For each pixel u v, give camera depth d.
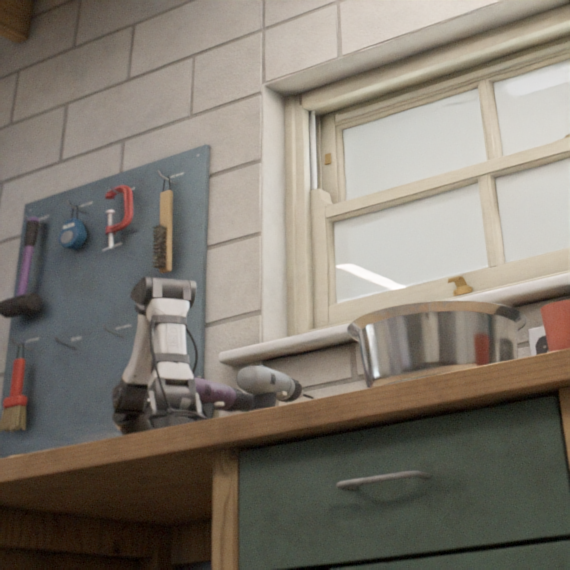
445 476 1.428
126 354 2.632
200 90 2.947
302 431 1.529
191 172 2.799
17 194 3.145
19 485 1.811
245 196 2.691
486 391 1.402
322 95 2.838
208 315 2.581
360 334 1.620
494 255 2.405
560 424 1.384
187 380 1.964
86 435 2.581
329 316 2.548
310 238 2.673
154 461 1.685
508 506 1.368
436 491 1.425
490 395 1.404
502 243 2.425
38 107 3.280
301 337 2.359
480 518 1.379
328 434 1.578
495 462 1.403
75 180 3.042
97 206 2.922
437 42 2.704
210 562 2.275
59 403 2.671
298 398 2.351
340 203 2.681
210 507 2.121
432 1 2.671
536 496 1.356
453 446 1.442
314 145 2.835
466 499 1.399
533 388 1.384
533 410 1.409
